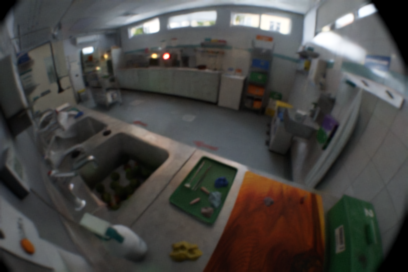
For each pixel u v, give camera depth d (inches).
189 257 11.45
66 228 9.55
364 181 13.44
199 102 146.17
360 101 16.44
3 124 6.14
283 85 111.07
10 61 4.94
